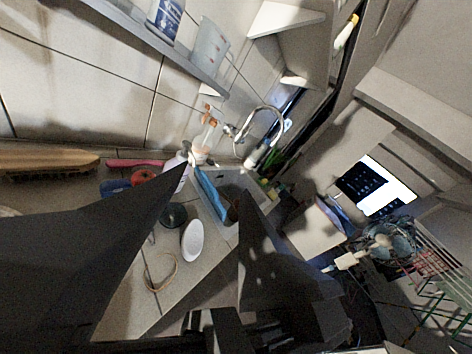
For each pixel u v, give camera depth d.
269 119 0.823
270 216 2.216
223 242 0.344
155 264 0.221
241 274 0.080
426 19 0.931
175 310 0.707
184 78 0.341
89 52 0.201
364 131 2.586
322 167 3.156
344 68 1.081
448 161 1.899
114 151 0.332
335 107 1.969
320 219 1.745
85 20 0.174
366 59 1.289
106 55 0.219
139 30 0.146
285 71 0.587
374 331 1.607
